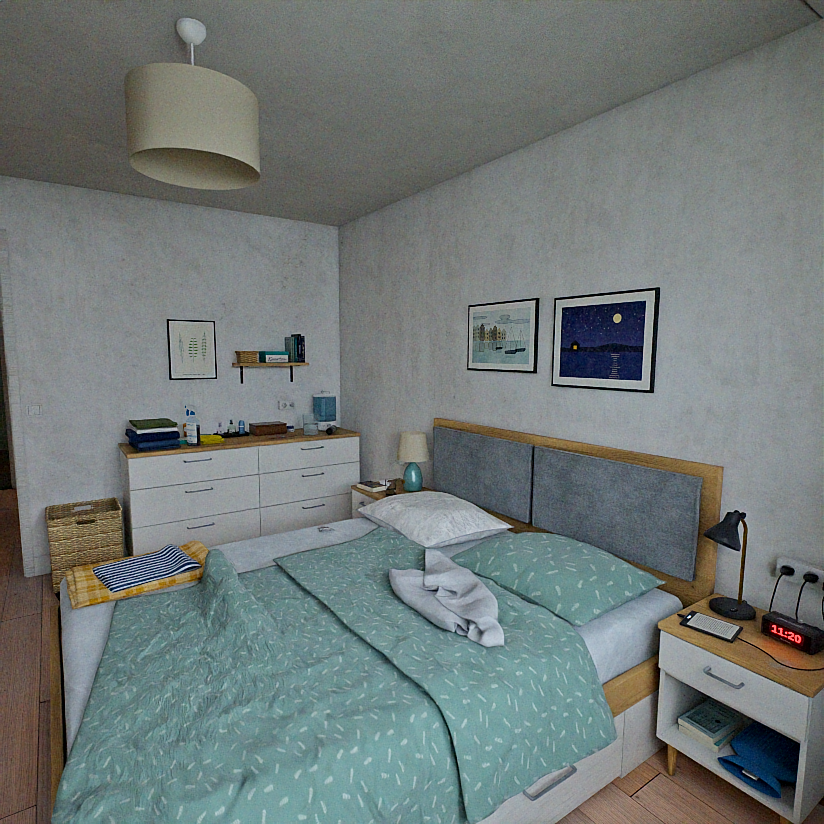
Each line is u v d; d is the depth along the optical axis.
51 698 1.633
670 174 2.038
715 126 1.893
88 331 3.417
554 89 2.060
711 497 1.929
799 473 1.746
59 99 2.159
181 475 3.363
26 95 2.127
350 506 4.093
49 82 2.023
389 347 3.796
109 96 2.132
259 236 3.975
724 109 1.865
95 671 1.521
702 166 1.939
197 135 1.535
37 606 2.974
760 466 1.842
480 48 1.784
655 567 2.093
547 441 2.555
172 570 2.143
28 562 3.350
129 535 3.385
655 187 2.091
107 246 3.429
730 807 1.676
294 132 2.473
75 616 1.835
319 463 3.905
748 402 1.861
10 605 2.985
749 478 1.874
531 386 2.697
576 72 1.934
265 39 1.738
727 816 1.643
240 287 3.934
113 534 3.262
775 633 1.635
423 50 1.798
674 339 2.066
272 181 3.185
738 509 1.911
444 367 3.282
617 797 1.711
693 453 2.033
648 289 2.123
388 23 1.651
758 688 1.510
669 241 2.058
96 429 3.498
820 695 1.454
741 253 1.849
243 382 4.018
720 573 1.977
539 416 2.665
